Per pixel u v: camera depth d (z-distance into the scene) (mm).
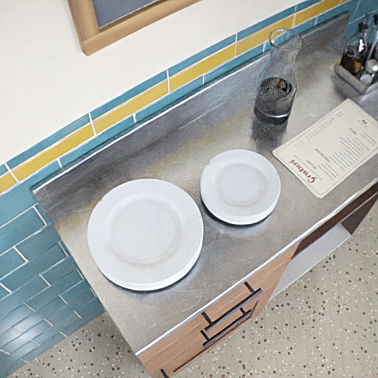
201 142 1041
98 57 763
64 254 1252
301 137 1013
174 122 1033
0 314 1300
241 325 1584
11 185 896
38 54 683
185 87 978
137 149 1033
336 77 1090
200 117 1075
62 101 798
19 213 984
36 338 1612
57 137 866
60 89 772
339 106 1042
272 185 919
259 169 945
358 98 1052
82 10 638
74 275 1392
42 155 882
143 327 865
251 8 880
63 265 1298
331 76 1093
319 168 970
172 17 783
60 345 1783
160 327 861
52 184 948
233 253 910
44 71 718
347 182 950
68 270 1341
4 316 1327
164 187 939
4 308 1287
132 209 935
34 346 1662
